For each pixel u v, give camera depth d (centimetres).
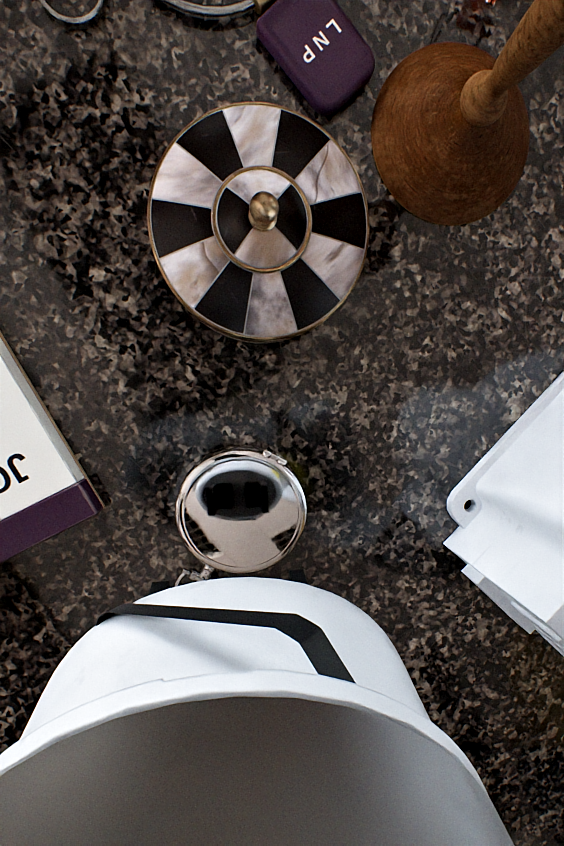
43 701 9.1
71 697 8.4
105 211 18.0
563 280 20.6
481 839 5.2
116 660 8.8
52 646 20.4
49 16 16.8
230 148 15.8
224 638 8.8
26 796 5.0
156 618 9.6
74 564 20.0
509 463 20.0
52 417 18.9
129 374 19.0
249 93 17.9
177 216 16.0
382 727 5.9
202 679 6.0
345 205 16.6
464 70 17.7
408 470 21.1
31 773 5.3
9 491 18.1
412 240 19.5
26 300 18.1
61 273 18.1
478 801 6.0
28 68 16.9
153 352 19.0
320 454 20.5
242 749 5.0
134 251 18.3
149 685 5.9
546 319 20.8
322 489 20.8
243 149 15.8
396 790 5.1
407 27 18.2
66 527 18.5
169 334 19.0
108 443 19.4
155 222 16.1
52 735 5.7
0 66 16.8
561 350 21.1
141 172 17.9
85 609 20.3
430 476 21.3
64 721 5.8
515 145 18.6
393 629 22.3
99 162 17.7
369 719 5.9
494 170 18.6
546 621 14.5
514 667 23.4
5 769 5.7
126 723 5.5
